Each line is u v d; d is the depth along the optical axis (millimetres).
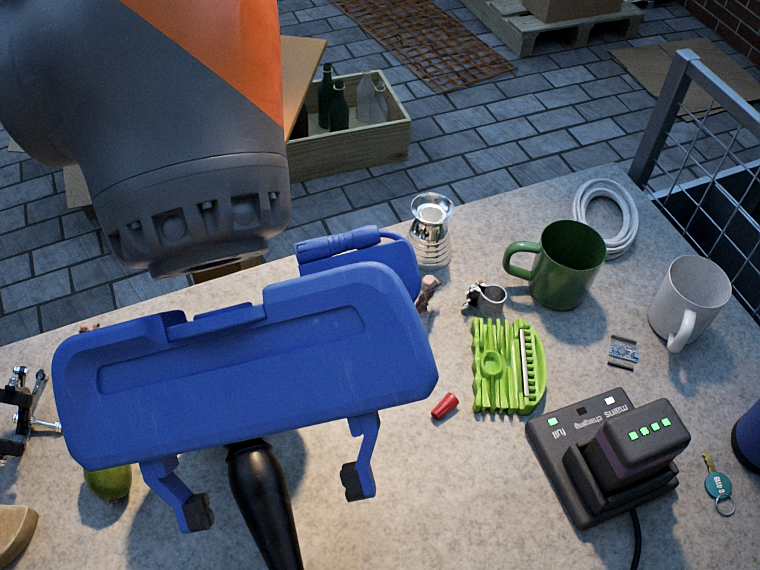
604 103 2375
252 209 321
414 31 2596
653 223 882
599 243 757
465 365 733
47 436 651
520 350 728
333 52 2474
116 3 281
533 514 632
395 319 329
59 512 604
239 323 323
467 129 2232
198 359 337
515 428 689
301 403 332
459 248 835
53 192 1967
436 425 687
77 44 285
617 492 610
